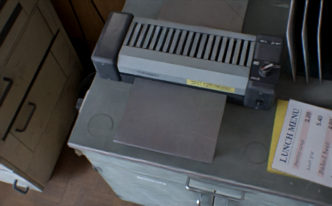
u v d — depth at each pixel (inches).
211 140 37.50
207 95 39.95
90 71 82.90
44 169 67.85
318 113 39.55
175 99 40.02
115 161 44.63
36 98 60.37
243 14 45.00
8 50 50.92
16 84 54.23
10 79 50.89
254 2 48.14
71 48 68.74
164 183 47.74
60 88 67.66
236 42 40.00
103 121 41.76
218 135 39.88
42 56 59.62
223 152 38.95
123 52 40.30
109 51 40.30
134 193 58.60
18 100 55.57
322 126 38.83
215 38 40.98
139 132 38.53
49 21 59.58
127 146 40.11
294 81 41.82
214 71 38.25
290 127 39.05
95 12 64.22
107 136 40.85
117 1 60.05
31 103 58.32
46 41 59.89
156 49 40.20
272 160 37.65
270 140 39.16
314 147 37.84
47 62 61.47
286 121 39.41
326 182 36.11
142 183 51.07
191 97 39.99
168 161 38.96
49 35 60.42
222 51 39.47
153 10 48.84
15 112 55.43
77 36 72.65
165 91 40.59
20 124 57.35
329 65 42.31
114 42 40.82
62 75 67.42
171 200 55.89
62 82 67.95
